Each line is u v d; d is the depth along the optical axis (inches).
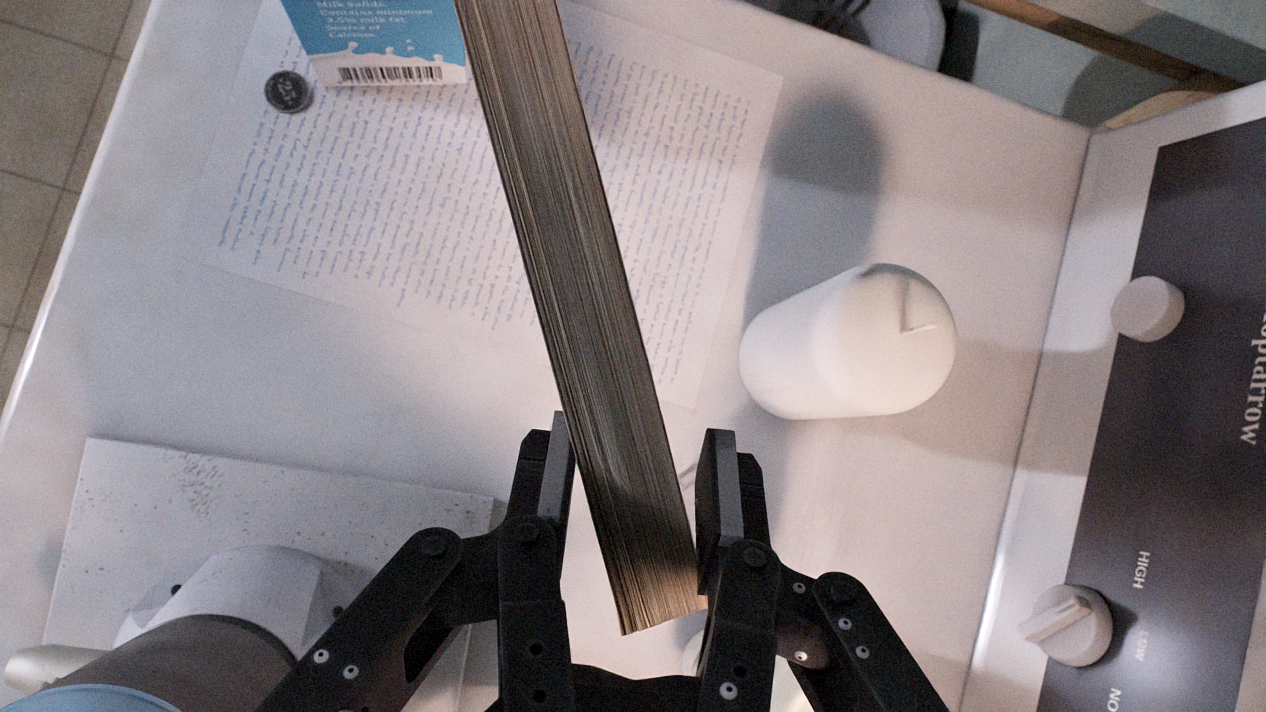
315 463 17.64
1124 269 18.82
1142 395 17.48
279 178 17.92
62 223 50.91
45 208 50.83
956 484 19.66
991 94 20.56
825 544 19.11
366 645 5.91
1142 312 17.51
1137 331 17.49
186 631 12.58
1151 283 17.52
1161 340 17.45
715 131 19.40
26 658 14.51
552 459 7.60
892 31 51.50
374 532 17.37
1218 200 17.19
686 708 5.83
